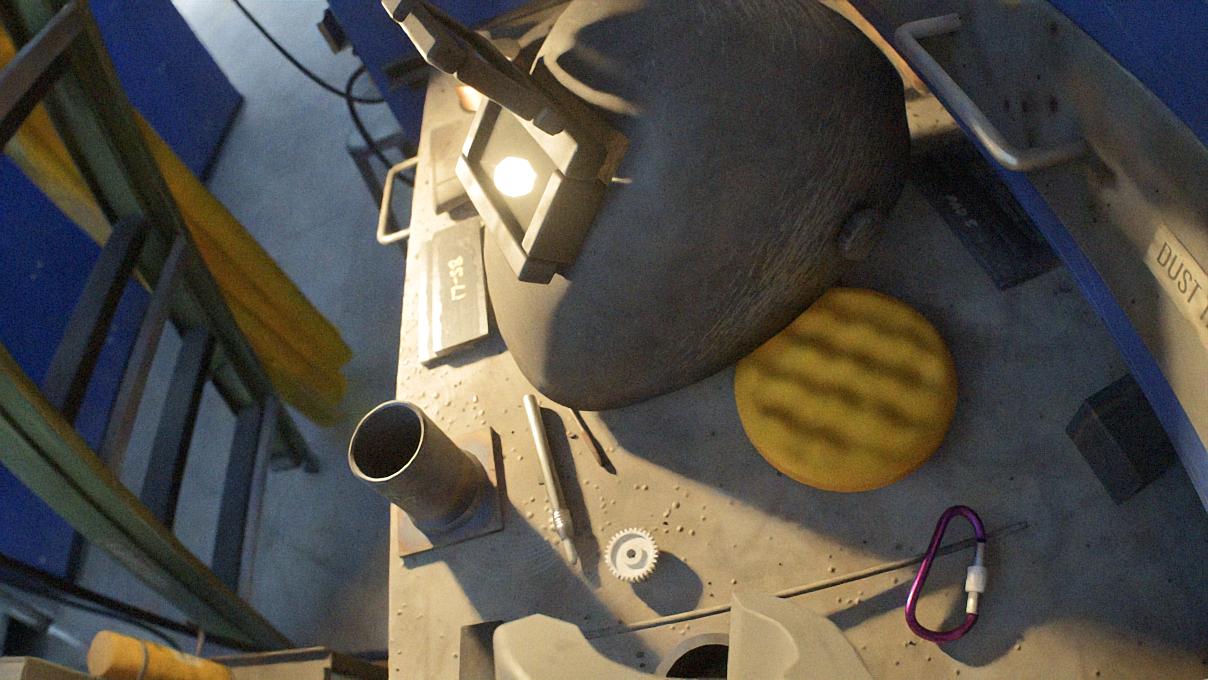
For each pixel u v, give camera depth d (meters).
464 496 0.436
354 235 2.274
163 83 2.788
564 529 0.412
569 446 0.458
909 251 0.461
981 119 0.236
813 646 0.158
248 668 0.772
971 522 0.335
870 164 0.345
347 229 2.311
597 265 0.357
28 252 1.883
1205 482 0.185
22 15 0.612
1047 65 0.222
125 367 2.272
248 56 4.037
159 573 0.916
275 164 2.839
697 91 0.304
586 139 0.320
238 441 1.391
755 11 0.302
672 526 0.404
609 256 0.352
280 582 1.550
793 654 0.160
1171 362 0.194
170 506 0.959
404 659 0.404
